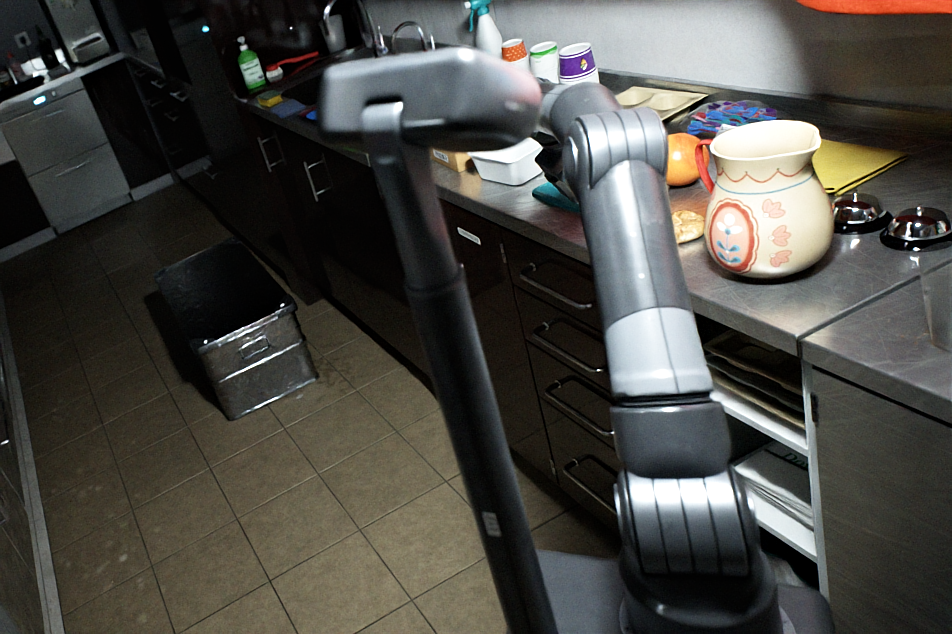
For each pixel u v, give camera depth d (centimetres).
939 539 113.9
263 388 309.1
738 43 174.6
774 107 171.0
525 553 86.2
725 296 129.8
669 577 92.1
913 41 145.3
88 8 528.0
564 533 219.2
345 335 334.7
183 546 262.1
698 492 87.9
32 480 321.8
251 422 305.6
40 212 543.9
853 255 128.7
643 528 88.9
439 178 201.6
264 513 262.3
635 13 195.8
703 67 185.2
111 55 524.7
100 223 553.7
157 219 523.8
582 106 105.9
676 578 91.7
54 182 537.8
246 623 228.4
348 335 333.9
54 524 293.9
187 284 342.7
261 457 286.4
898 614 127.5
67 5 518.8
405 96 64.1
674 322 91.7
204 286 335.6
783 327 120.2
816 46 160.2
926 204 133.7
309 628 220.1
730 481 87.6
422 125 63.1
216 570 248.6
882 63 151.2
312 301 364.7
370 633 212.7
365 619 216.6
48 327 438.5
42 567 276.7
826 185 143.5
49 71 530.7
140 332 397.8
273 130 313.1
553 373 189.2
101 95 531.0
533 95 64.8
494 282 195.2
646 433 90.2
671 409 89.0
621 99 198.9
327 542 243.2
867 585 130.1
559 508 226.5
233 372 302.6
